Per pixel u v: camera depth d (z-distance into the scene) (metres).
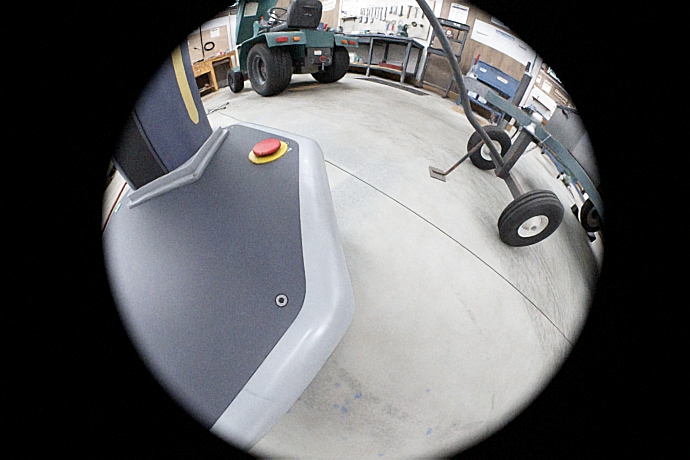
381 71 2.635
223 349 0.059
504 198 0.588
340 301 0.090
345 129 0.744
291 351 0.068
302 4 0.543
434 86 2.089
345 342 0.271
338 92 1.267
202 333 0.061
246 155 0.156
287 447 0.110
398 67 2.039
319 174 0.150
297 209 0.118
